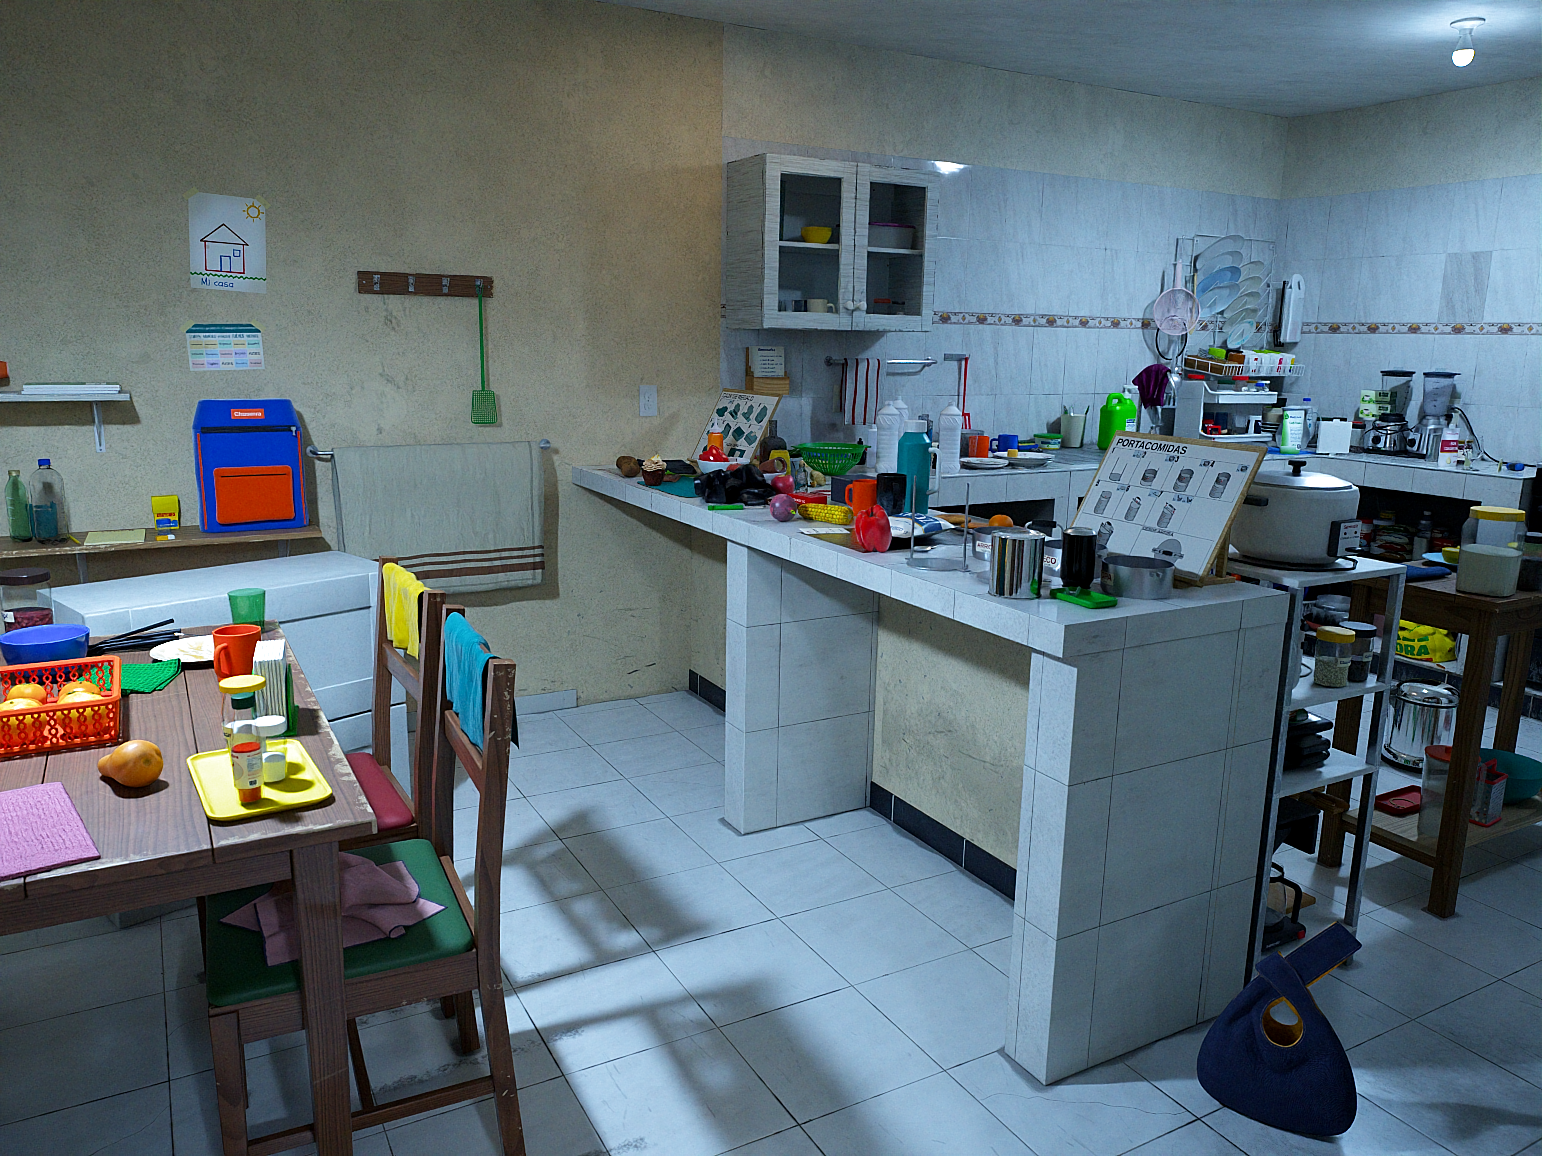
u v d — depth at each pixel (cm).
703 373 428.5
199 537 332.7
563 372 401.7
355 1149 195.3
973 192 473.4
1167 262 535.4
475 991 242.7
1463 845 279.4
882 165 449.5
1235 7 376.5
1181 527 231.5
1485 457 493.5
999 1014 238.0
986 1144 199.5
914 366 475.4
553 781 356.7
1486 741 409.4
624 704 431.8
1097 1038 220.3
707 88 407.9
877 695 333.8
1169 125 519.7
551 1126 201.9
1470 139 487.8
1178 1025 232.4
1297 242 560.9
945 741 306.5
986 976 252.1
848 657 327.3
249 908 183.9
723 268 424.3
